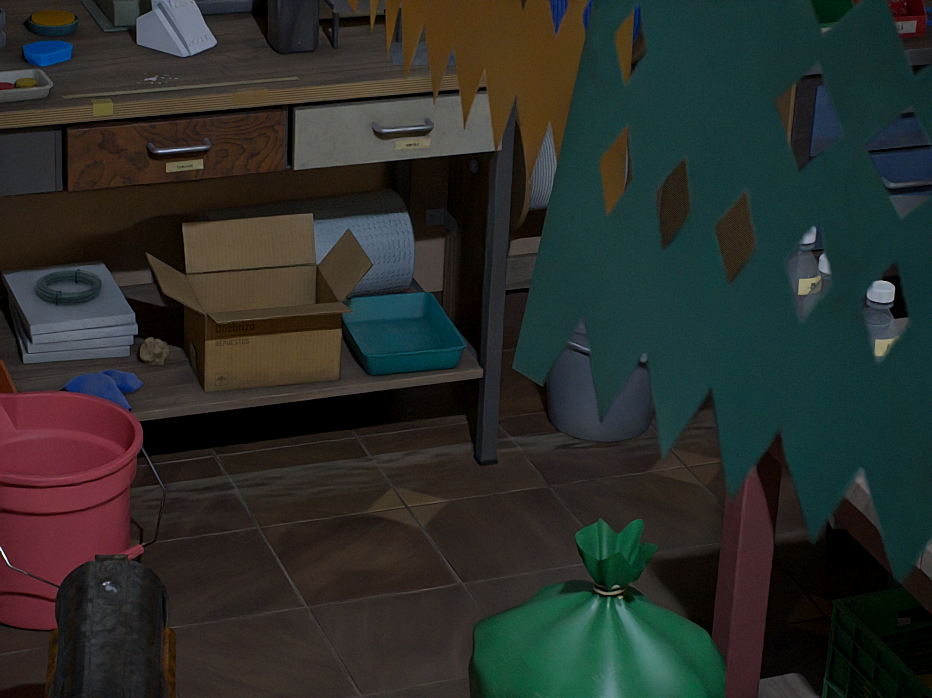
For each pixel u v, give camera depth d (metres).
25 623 4.462
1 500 4.360
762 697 4.020
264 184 5.322
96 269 5.142
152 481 4.971
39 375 4.896
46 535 4.390
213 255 4.971
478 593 4.656
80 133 4.484
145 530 4.803
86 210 5.205
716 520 4.935
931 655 4.002
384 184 5.420
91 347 4.962
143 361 4.969
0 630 4.474
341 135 4.662
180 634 4.489
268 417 5.230
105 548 4.458
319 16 4.888
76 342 4.949
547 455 5.139
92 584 3.821
